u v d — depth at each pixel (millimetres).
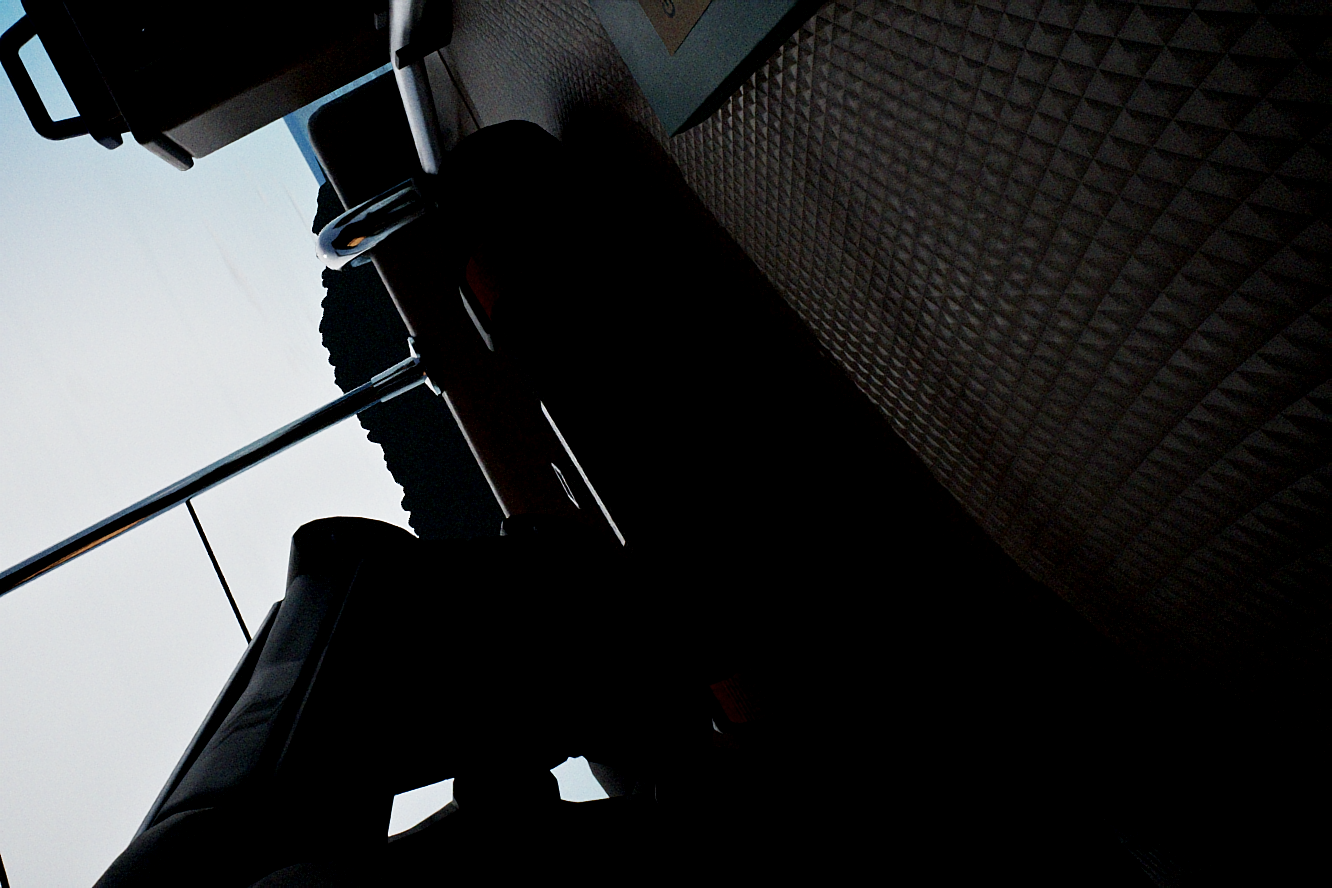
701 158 229
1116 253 123
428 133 542
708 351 270
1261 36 100
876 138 155
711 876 93
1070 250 129
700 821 98
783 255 212
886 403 200
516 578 97
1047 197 127
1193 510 140
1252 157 106
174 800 53
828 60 157
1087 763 214
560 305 285
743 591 234
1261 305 114
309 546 91
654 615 96
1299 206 106
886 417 204
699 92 187
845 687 217
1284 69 100
